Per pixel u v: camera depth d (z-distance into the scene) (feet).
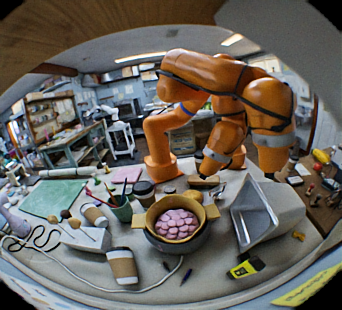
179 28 4.247
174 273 0.654
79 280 0.499
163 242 0.743
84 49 4.610
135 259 0.801
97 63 7.685
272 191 0.779
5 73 0.180
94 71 9.619
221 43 6.031
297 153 5.818
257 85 0.445
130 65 10.733
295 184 1.560
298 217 0.544
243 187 1.015
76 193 1.679
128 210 1.171
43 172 2.144
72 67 6.624
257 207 1.080
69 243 0.770
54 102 5.835
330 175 1.343
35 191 1.722
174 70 0.817
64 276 0.487
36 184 2.009
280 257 0.507
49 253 0.692
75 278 0.507
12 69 0.195
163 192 1.622
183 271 0.663
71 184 1.913
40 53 0.226
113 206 1.137
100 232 0.935
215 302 0.265
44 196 1.595
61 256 0.706
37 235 0.874
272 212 0.556
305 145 5.717
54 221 0.683
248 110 0.551
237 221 1.000
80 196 1.657
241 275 0.385
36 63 0.277
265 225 0.869
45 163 5.457
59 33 0.175
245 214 1.051
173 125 1.675
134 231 1.103
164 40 5.779
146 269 0.704
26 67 0.255
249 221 0.963
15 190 1.766
